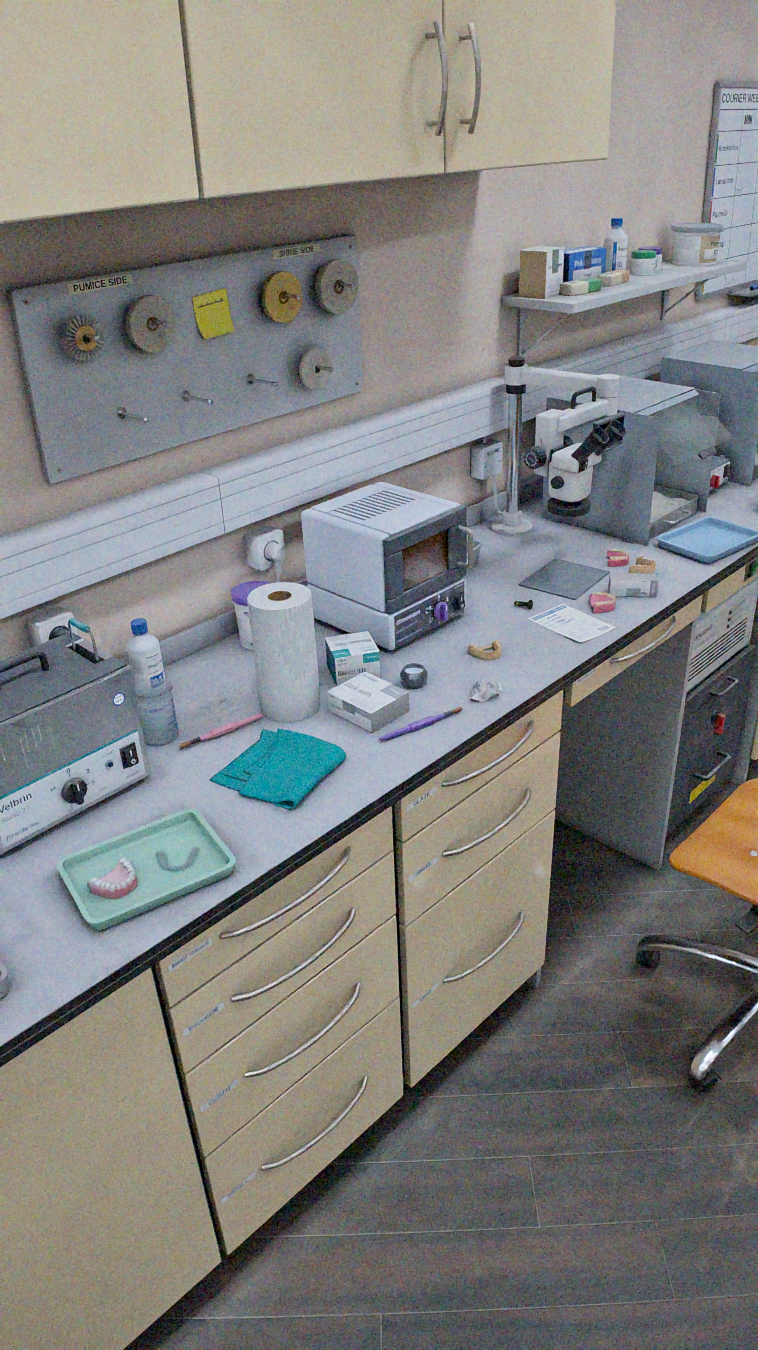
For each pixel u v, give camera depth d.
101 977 1.218
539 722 1.847
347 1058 1.749
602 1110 2.021
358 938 1.643
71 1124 1.287
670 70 2.484
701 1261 1.733
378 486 2.034
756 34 2.725
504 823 1.812
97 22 1.113
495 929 2.004
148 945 1.264
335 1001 1.657
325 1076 1.715
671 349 2.830
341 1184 1.903
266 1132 1.638
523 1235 1.796
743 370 2.537
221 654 1.942
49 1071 1.226
